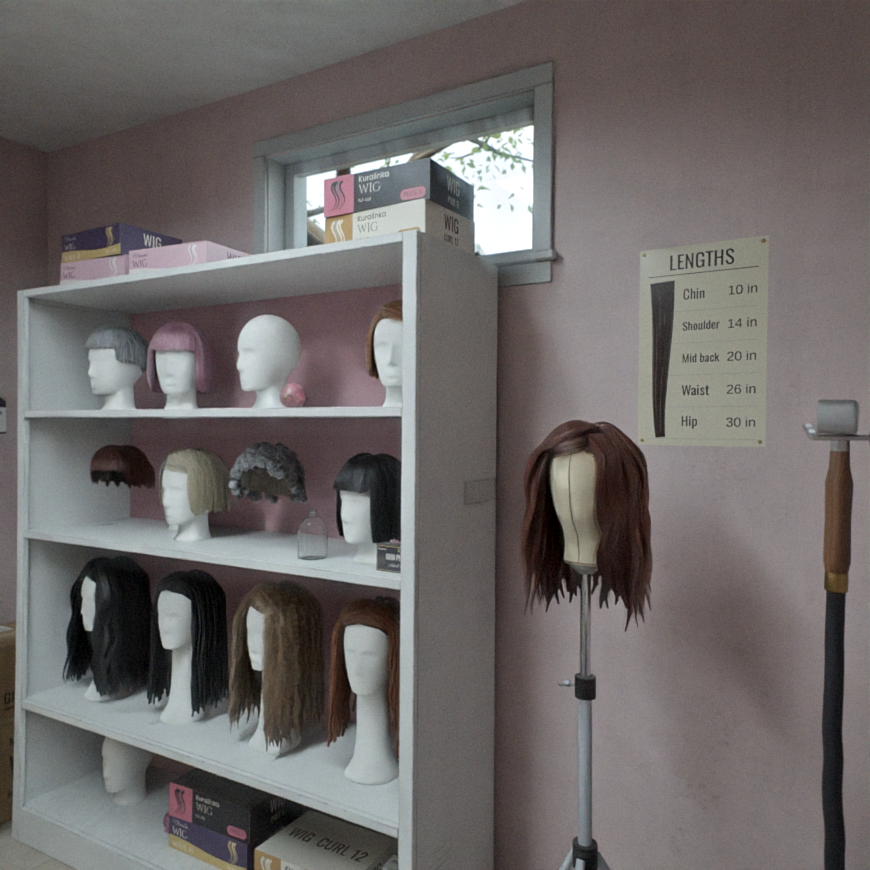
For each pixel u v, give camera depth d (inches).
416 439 65.79
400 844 66.66
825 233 64.96
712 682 69.99
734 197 68.78
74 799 99.95
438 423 69.17
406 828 66.32
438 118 86.26
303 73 95.94
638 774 73.70
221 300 98.81
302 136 95.32
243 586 99.87
